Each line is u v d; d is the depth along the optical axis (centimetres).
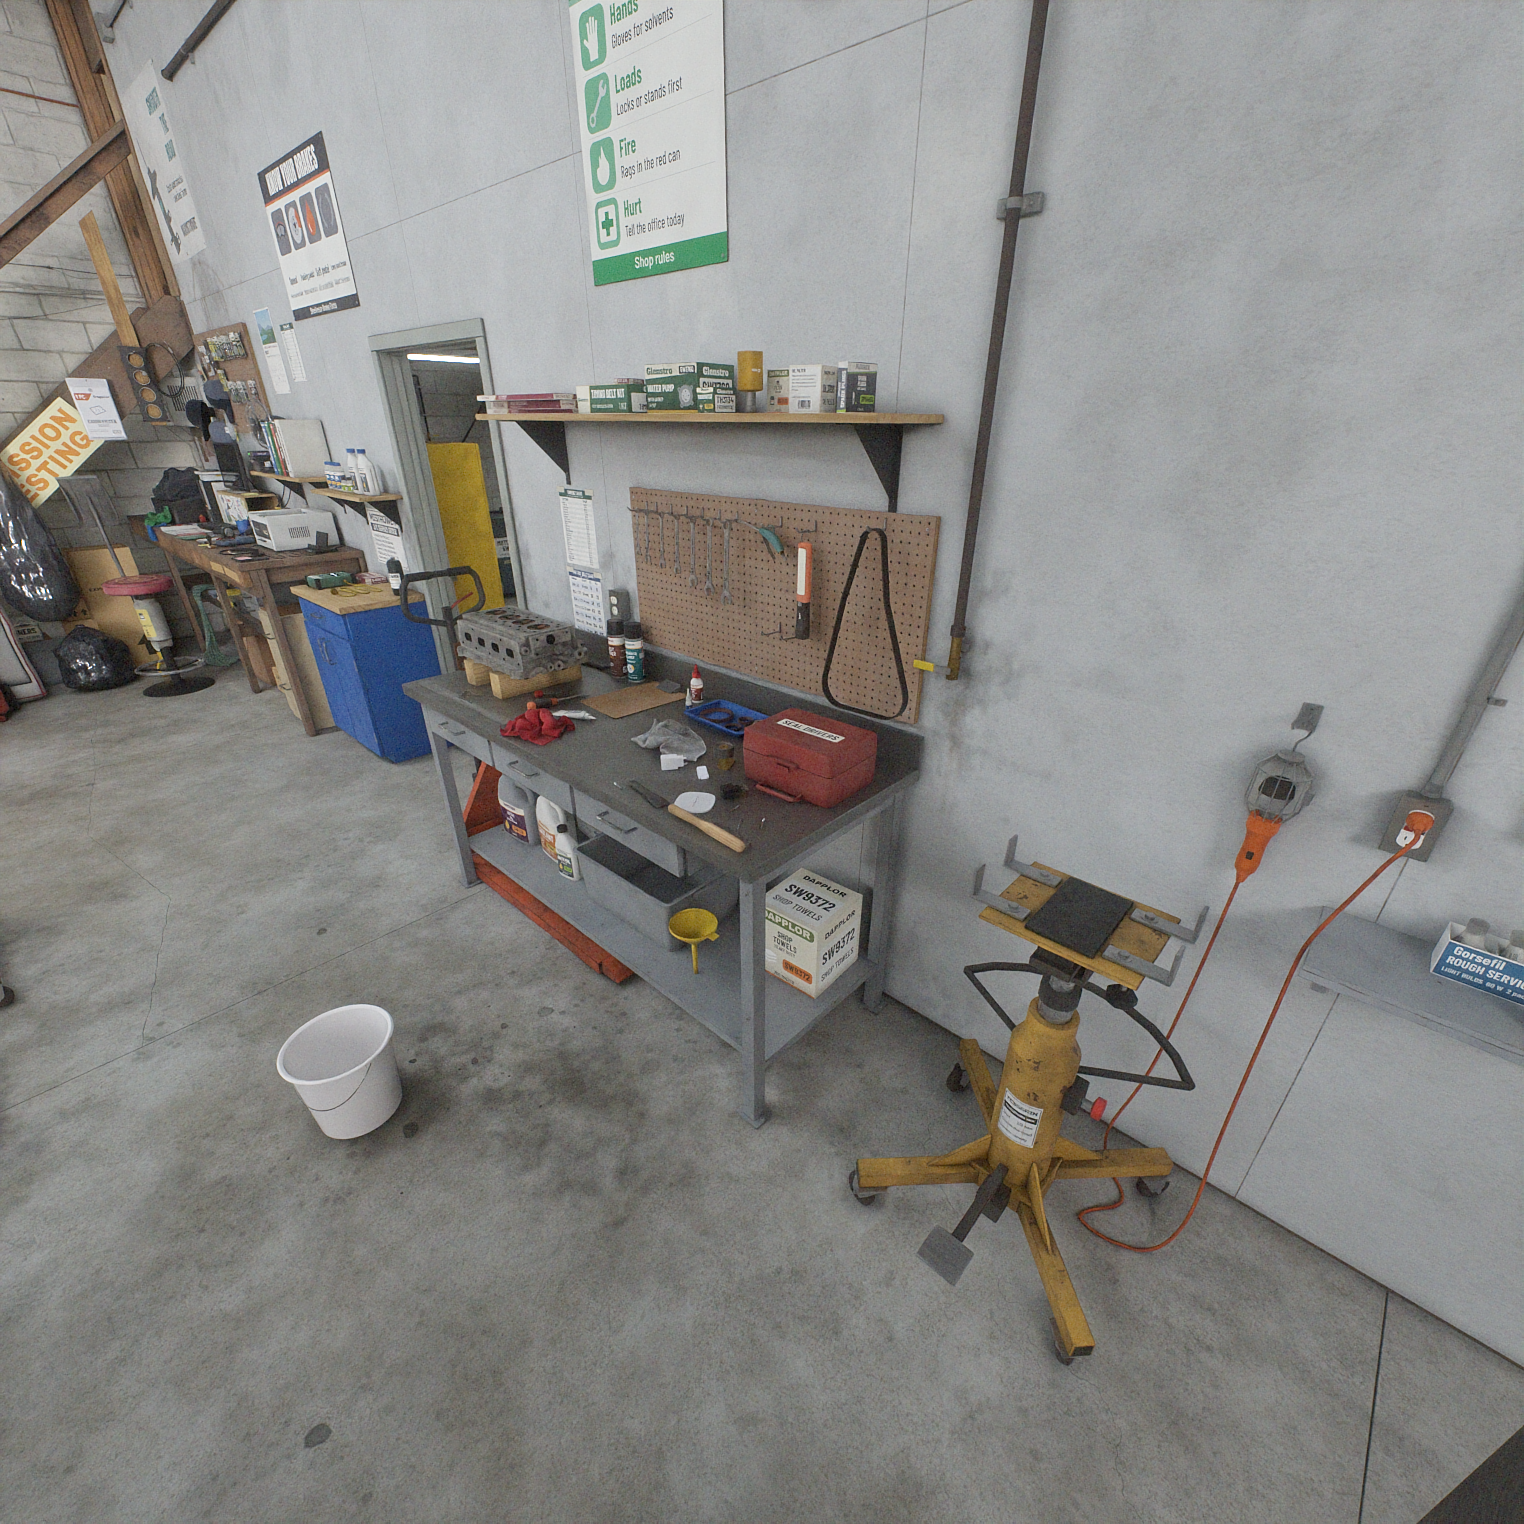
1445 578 116.0
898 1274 165.0
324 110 293.5
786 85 161.2
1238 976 160.7
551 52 203.4
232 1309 157.8
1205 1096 176.4
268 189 350.5
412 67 246.7
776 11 157.1
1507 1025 115.6
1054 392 145.5
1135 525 143.8
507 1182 184.4
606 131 199.0
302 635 428.0
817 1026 232.5
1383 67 102.3
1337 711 131.7
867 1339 153.3
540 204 227.2
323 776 392.6
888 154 151.5
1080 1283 163.5
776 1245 170.7
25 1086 210.0
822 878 227.9
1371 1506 130.1
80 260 522.4
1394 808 130.9
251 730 449.7
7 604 550.3
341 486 383.5
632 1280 163.6
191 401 504.8
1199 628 142.3
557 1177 185.7
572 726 223.3
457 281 271.5
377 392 347.0
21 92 478.4
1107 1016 187.6
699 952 234.7
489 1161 189.6
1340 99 106.1
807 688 217.2
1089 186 130.0
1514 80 95.2
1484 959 120.7
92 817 351.1
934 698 190.3
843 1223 175.4
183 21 352.0
